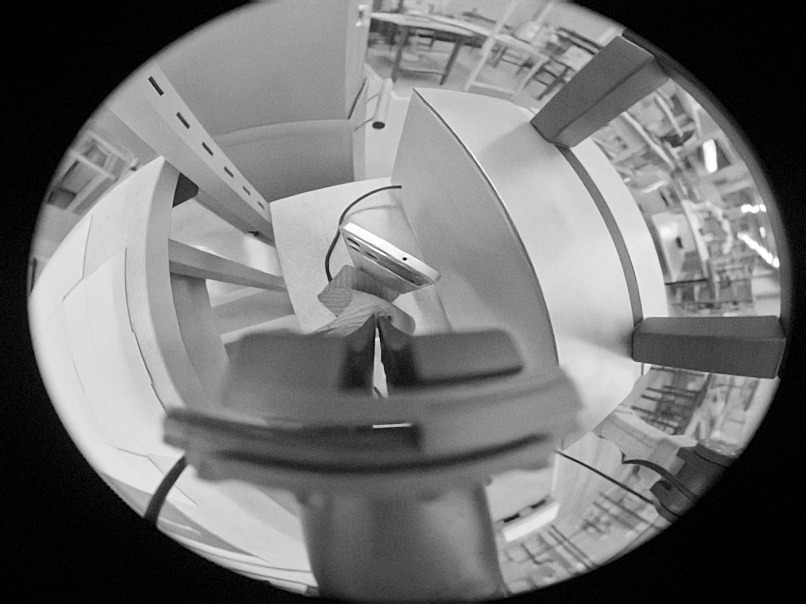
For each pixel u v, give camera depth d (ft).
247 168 1.235
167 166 0.293
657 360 0.360
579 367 0.397
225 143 0.843
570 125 0.370
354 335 0.286
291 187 1.703
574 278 0.413
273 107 0.672
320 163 1.387
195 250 0.685
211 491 0.191
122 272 0.229
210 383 0.691
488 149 0.409
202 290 0.901
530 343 0.474
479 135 0.413
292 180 1.573
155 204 0.283
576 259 0.422
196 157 0.314
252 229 2.643
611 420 0.572
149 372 0.234
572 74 3.624
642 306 0.498
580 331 0.404
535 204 0.413
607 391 0.423
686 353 0.260
